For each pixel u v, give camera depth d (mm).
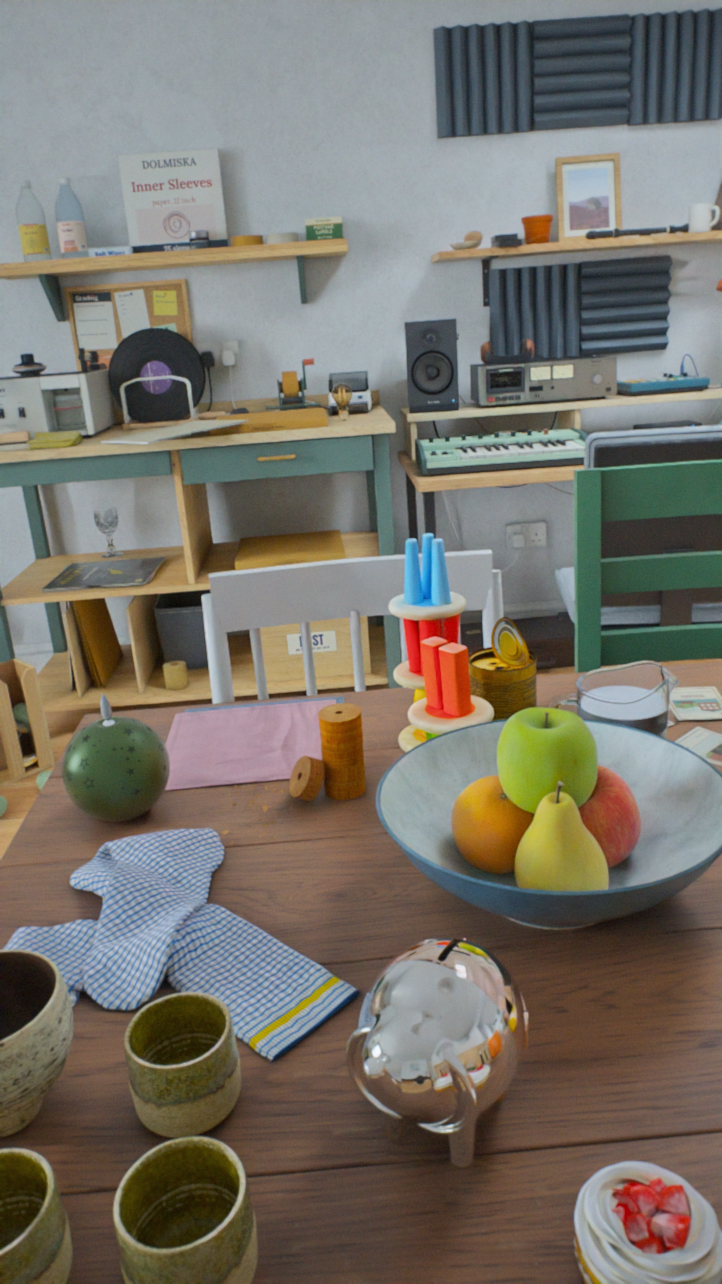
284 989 631
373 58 2824
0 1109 501
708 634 1375
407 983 485
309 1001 618
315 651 2871
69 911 744
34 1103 521
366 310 3062
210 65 2809
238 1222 420
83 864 809
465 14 2798
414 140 2903
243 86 2831
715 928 669
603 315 3067
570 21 2794
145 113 2842
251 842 824
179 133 2865
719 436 2049
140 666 2882
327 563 1203
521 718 690
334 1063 571
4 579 3300
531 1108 529
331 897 737
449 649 823
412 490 3152
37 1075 508
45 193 2901
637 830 714
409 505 3169
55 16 2747
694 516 2104
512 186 2961
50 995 568
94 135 2855
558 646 3124
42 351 3054
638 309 3078
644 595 2193
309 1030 594
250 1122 533
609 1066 554
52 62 2786
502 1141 509
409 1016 468
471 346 3117
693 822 709
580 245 2843
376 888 744
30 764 2697
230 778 939
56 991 527
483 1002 478
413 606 920
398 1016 469
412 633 943
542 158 2938
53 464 2580
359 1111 535
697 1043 566
